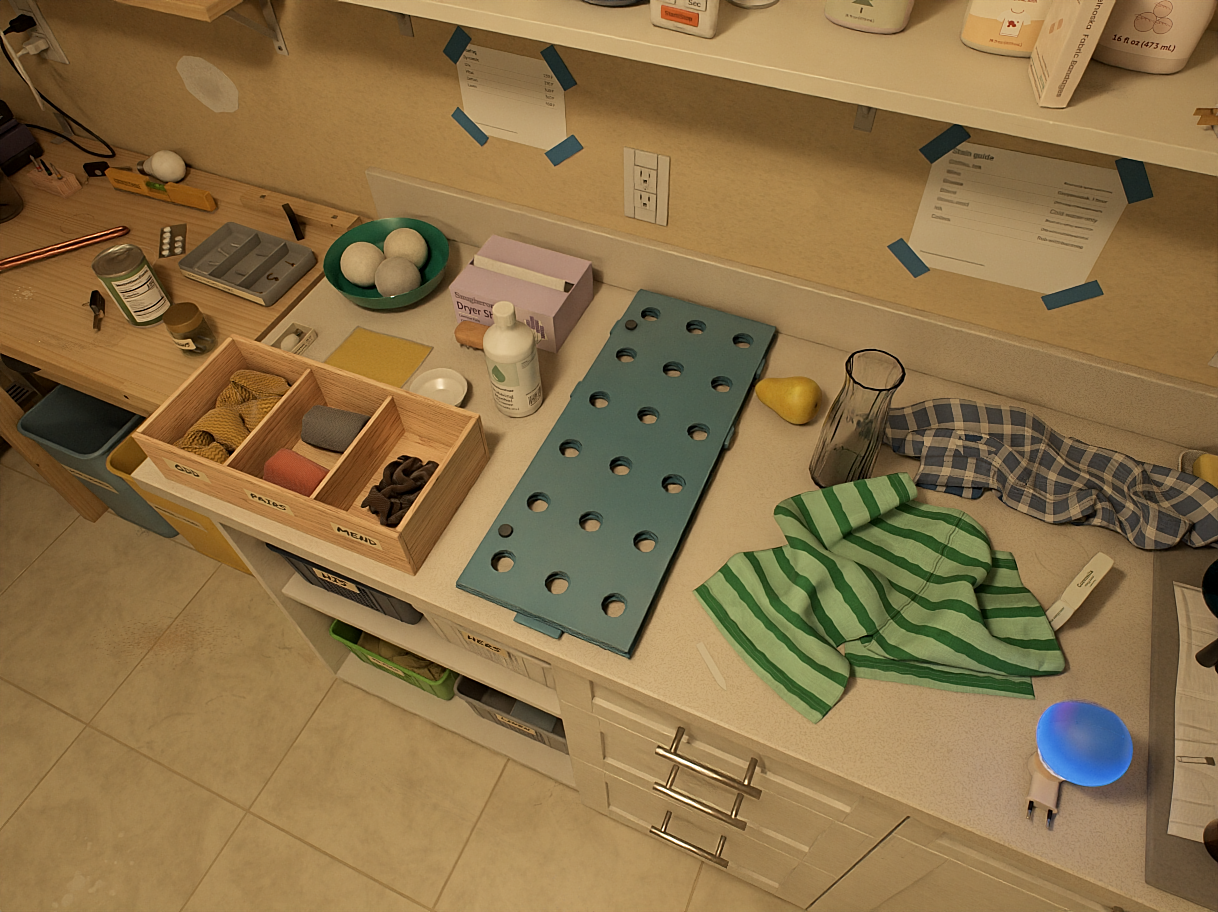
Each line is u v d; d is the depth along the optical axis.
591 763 1.338
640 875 1.614
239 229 1.423
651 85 1.047
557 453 1.086
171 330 1.213
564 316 1.215
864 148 0.992
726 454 1.110
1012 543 1.015
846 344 1.211
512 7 0.824
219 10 1.059
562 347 1.241
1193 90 0.700
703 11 0.752
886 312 1.137
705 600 0.974
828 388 1.179
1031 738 0.869
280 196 1.479
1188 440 1.088
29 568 2.075
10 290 1.366
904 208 1.029
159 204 1.504
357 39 1.189
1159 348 1.027
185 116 1.482
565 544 1.000
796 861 1.266
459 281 1.226
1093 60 0.735
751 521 1.043
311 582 1.461
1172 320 0.992
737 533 1.033
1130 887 0.781
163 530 2.082
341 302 1.315
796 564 0.941
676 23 0.774
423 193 1.346
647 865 1.625
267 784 1.737
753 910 1.573
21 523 2.160
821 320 1.196
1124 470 1.026
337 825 1.684
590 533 1.008
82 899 1.610
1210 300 0.955
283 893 1.609
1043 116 0.681
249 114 1.406
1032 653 0.900
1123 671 0.912
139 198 1.517
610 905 1.584
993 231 1.001
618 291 1.316
